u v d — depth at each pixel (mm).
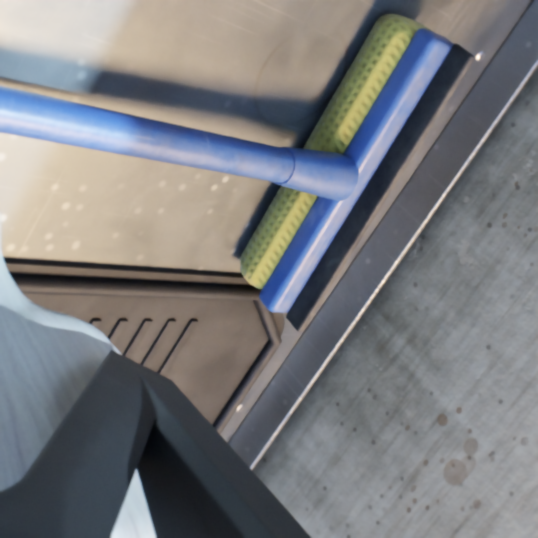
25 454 110
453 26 636
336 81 591
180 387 694
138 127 453
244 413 799
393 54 559
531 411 664
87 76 460
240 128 560
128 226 550
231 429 802
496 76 691
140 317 606
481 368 691
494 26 669
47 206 498
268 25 520
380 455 736
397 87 558
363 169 577
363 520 740
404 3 586
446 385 707
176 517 102
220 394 740
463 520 687
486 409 685
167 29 474
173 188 555
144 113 501
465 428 694
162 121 472
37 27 424
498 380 682
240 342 709
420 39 549
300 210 600
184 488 103
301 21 535
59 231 515
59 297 543
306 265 605
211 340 680
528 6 682
